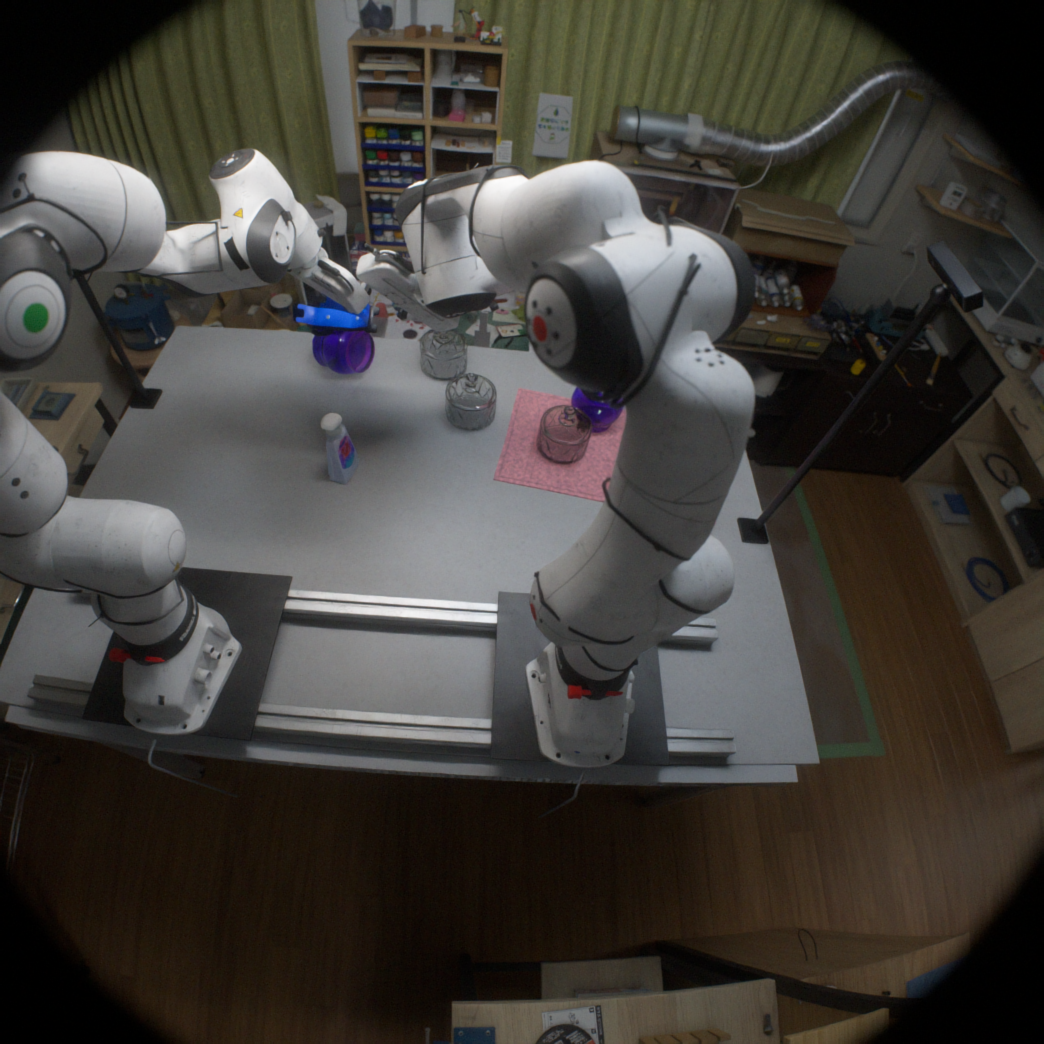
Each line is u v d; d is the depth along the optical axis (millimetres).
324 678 924
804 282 2090
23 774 1389
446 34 1386
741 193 1835
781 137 1583
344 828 1581
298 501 1112
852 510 2468
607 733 810
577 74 1611
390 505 1129
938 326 2518
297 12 1448
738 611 1074
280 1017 1286
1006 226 1892
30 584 573
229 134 1769
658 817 1684
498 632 952
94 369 2068
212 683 844
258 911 1429
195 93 1632
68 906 1338
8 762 1528
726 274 435
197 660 801
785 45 1525
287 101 1650
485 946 1448
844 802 1749
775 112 1696
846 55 1517
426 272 717
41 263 351
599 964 1290
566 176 439
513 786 1698
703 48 1532
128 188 444
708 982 1040
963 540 2361
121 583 577
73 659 886
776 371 2178
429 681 940
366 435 1226
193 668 794
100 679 831
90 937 1304
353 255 1855
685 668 999
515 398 1337
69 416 1386
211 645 821
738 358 2028
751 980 963
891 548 2371
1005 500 2055
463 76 1479
